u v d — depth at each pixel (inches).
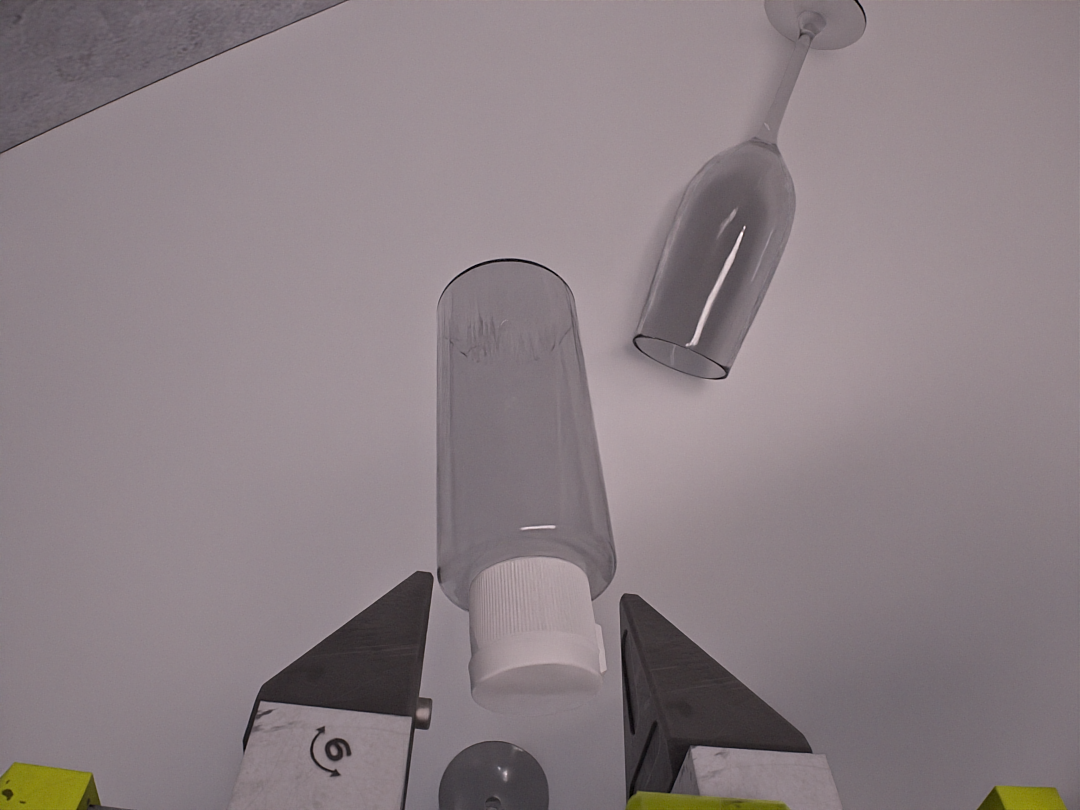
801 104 18.80
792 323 18.20
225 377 17.72
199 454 17.52
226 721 16.90
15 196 18.05
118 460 17.45
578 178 18.44
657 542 17.58
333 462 17.58
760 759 5.03
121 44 16.79
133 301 17.85
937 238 18.52
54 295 17.82
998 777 17.20
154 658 17.01
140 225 18.05
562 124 18.57
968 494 17.88
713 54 18.88
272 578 17.27
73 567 17.17
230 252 18.03
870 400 18.05
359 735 4.68
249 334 17.84
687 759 5.06
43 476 17.36
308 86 18.52
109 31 16.27
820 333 18.19
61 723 16.79
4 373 17.59
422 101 18.55
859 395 18.06
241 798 4.22
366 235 18.16
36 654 16.93
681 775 5.14
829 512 17.75
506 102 18.60
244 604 17.19
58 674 16.90
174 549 17.27
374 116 18.48
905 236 18.51
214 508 17.40
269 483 17.49
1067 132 18.94
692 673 6.36
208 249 18.03
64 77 16.90
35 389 17.57
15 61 15.77
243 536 17.35
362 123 18.45
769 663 17.35
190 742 16.83
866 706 17.30
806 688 17.31
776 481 17.79
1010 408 18.12
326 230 18.15
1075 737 17.33
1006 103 18.97
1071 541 17.82
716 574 17.53
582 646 6.47
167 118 18.35
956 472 17.92
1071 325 18.39
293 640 17.14
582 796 16.94
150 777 16.72
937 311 18.33
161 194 18.14
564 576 6.83
